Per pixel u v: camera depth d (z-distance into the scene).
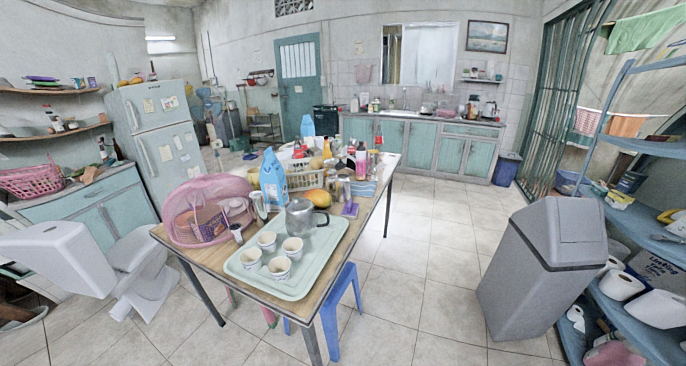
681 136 0.680
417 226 1.942
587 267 0.635
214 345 1.003
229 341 1.033
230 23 3.623
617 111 1.876
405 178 2.903
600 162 2.199
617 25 1.453
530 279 0.772
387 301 1.270
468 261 1.521
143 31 1.552
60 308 1.028
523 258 0.842
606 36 1.524
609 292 0.637
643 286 0.579
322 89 3.549
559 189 2.419
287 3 3.078
